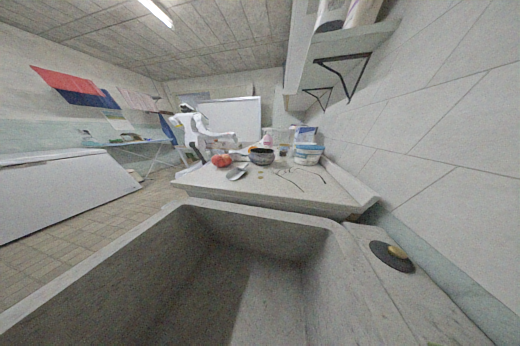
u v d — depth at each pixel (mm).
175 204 297
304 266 327
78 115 1357
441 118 165
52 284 144
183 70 1733
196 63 1551
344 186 314
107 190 1282
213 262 379
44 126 1176
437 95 173
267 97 1920
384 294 134
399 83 238
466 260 126
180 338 241
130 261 203
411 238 184
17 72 1026
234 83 1895
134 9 851
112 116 1615
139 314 228
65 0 790
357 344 129
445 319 116
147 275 234
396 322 115
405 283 144
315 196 278
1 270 691
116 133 1682
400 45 249
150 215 1128
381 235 208
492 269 111
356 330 133
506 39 122
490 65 130
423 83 194
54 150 1134
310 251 300
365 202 233
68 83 1034
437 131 167
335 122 525
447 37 172
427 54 195
